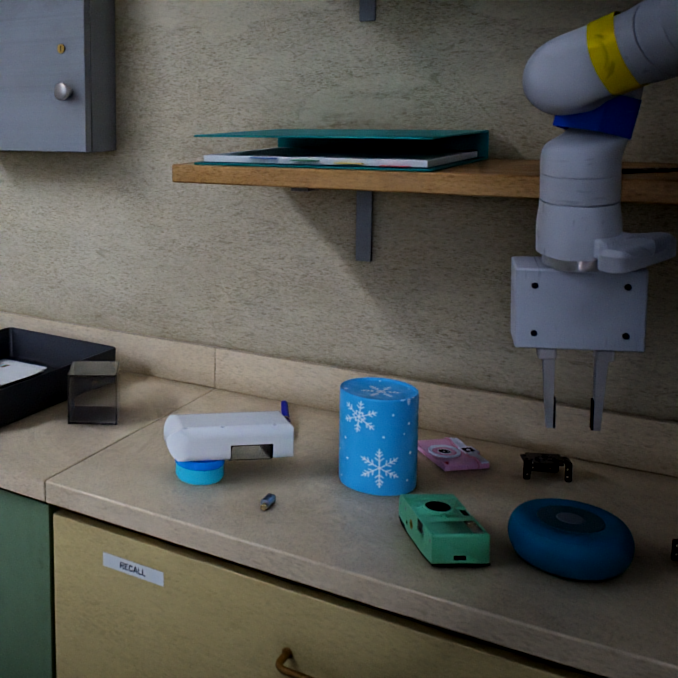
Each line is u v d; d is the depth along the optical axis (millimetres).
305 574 969
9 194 1811
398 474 1115
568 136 865
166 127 1579
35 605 1224
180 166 1234
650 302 1170
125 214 1648
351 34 1371
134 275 1648
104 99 1605
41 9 1597
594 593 888
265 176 1160
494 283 1282
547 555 912
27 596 1231
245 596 1027
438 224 1320
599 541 900
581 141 845
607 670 800
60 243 1744
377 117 1359
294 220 1453
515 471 1185
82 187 1700
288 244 1463
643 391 1184
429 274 1335
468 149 1269
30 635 1235
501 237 1271
